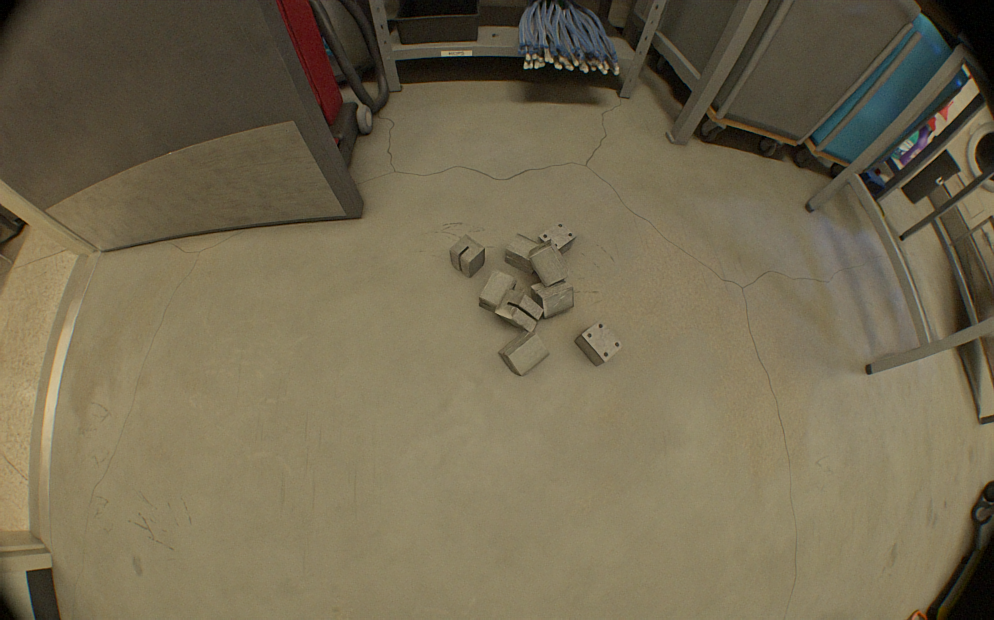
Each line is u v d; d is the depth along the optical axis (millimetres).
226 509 417
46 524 293
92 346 518
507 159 720
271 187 524
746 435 475
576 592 387
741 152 789
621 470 463
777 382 512
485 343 545
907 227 764
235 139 404
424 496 448
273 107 367
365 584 388
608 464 467
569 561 408
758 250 637
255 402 496
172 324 549
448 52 734
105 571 304
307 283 588
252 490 435
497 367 529
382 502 443
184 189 483
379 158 723
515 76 882
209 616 324
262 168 475
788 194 730
